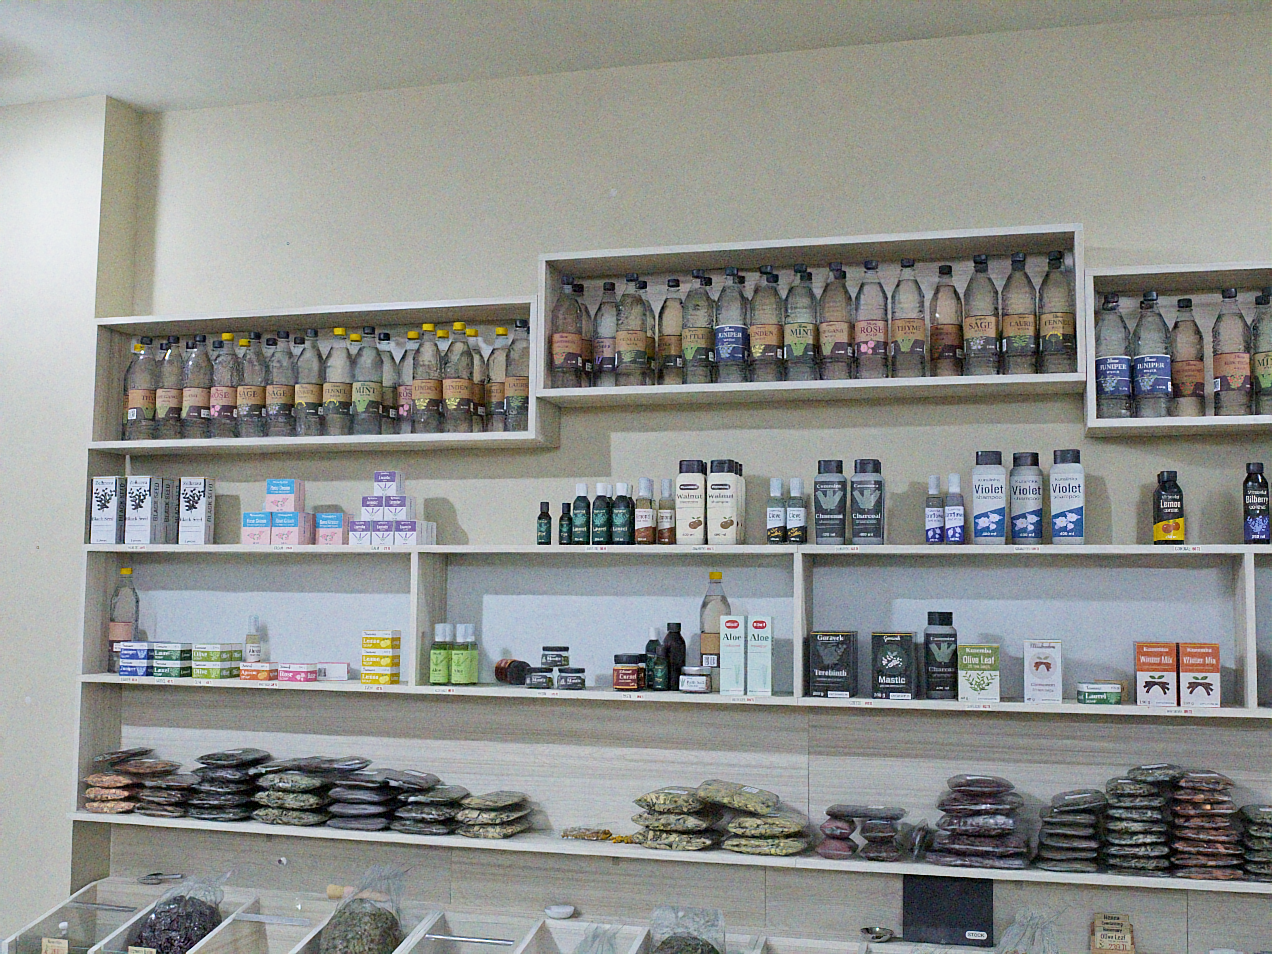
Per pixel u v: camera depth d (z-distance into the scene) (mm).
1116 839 3003
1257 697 3125
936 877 3247
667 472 3550
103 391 3837
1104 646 3223
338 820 3489
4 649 3837
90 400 3799
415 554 3499
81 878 3761
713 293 3551
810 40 3492
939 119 3444
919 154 3450
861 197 3479
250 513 3649
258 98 3940
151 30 3461
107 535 3761
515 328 3688
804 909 3342
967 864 3069
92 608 3778
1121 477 3254
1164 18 3320
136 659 3704
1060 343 3137
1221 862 2949
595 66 3682
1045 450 3306
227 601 3845
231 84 3831
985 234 3191
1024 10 3292
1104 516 3257
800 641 3222
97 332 3814
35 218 3939
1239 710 2957
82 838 3769
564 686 3378
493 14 3356
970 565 3321
